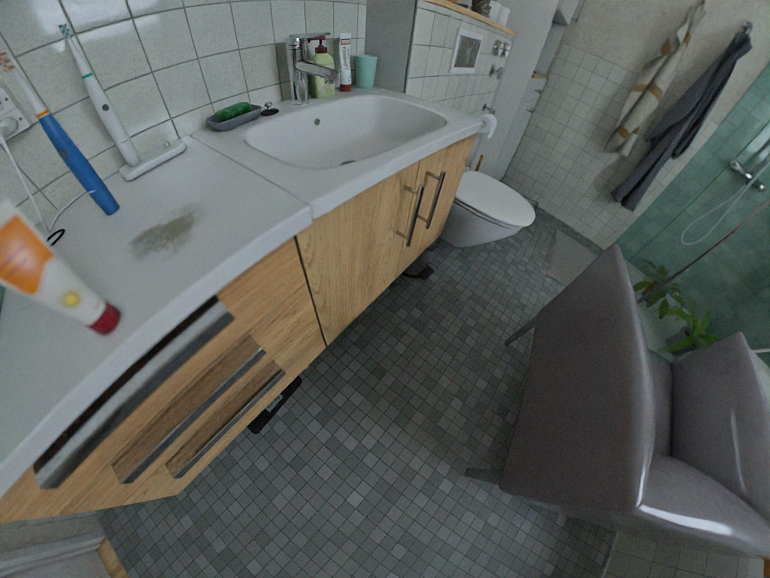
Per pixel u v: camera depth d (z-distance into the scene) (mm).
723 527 169
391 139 672
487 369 1076
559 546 652
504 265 1449
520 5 755
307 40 438
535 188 1817
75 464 143
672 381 600
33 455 114
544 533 688
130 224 258
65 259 218
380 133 681
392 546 674
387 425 920
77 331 171
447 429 924
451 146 532
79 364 154
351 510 737
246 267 263
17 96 144
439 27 541
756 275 847
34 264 102
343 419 919
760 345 753
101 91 211
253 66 432
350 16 496
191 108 394
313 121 544
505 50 868
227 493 713
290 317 427
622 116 996
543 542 668
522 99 1098
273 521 684
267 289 334
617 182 1330
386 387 1004
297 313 440
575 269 1499
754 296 897
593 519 325
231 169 335
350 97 582
